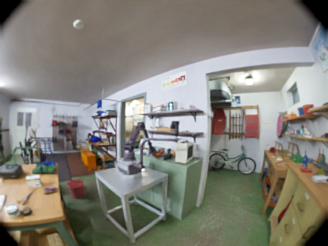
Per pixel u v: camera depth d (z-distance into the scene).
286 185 0.689
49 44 0.718
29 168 0.690
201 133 1.363
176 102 1.714
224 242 0.621
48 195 0.455
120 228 0.798
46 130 3.191
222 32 0.787
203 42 1.005
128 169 0.939
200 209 1.297
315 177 0.268
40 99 2.895
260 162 2.259
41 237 0.284
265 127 2.243
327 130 0.393
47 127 3.226
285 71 1.085
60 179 1.697
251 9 0.400
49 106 3.265
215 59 1.285
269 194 0.869
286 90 1.496
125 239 0.732
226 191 1.699
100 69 1.634
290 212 0.356
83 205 1.163
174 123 0.845
